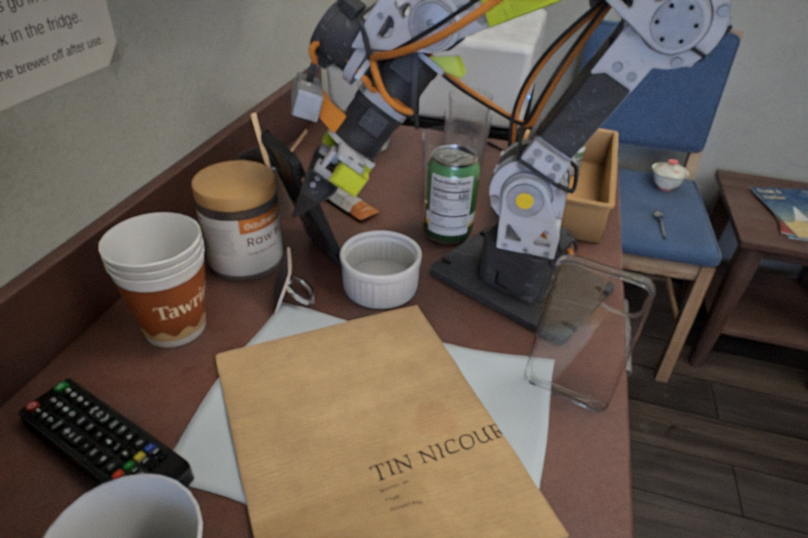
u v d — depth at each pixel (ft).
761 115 5.734
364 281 1.951
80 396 1.575
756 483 4.817
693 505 4.633
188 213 2.315
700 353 5.776
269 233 2.072
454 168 2.150
